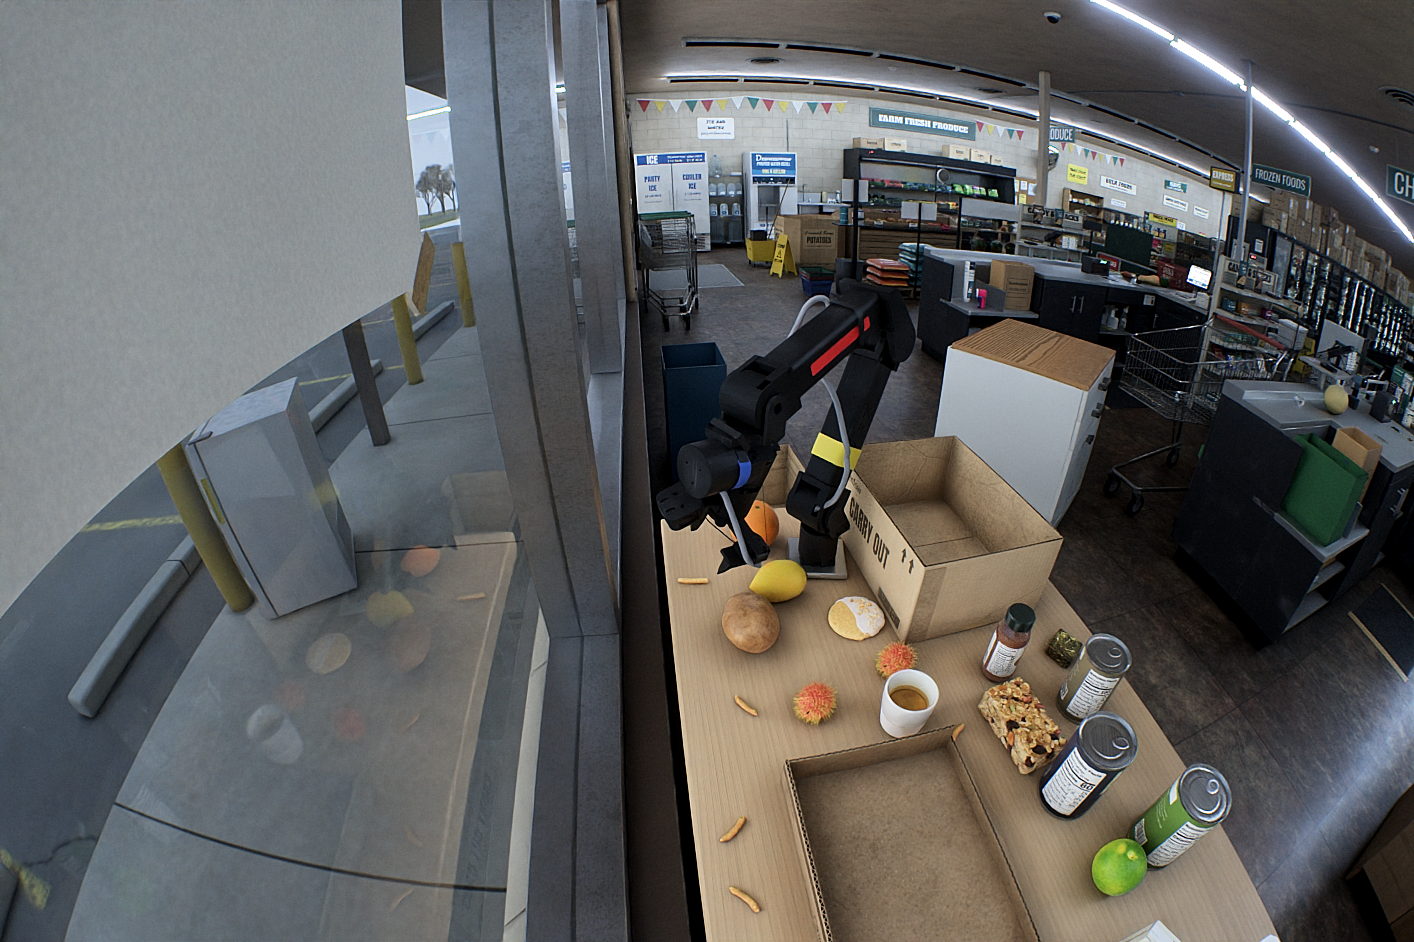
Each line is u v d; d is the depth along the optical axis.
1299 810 0.780
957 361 2.115
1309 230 4.558
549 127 0.476
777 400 0.600
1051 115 7.407
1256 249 5.080
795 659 0.695
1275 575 1.307
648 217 5.344
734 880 0.446
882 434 3.118
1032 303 3.681
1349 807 0.656
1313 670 1.187
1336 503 1.039
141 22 0.057
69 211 0.057
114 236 0.074
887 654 0.644
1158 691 1.385
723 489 0.619
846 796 0.510
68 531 0.066
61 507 0.064
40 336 0.056
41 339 0.056
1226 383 1.534
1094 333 3.737
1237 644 1.443
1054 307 3.604
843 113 9.231
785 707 0.630
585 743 0.659
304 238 0.166
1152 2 1.881
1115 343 4.034
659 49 5.582
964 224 5.878
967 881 0.402
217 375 0.122
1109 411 3.359
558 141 0.513
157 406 0.097
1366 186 2.490
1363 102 1.135
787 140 9.474
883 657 0.650
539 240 0.536
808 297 6.234
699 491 0.615
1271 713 1.130
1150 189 9.975
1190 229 10.513
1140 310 3.646
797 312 5.606
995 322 4.107
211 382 0.120
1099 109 5.477
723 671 0.686
